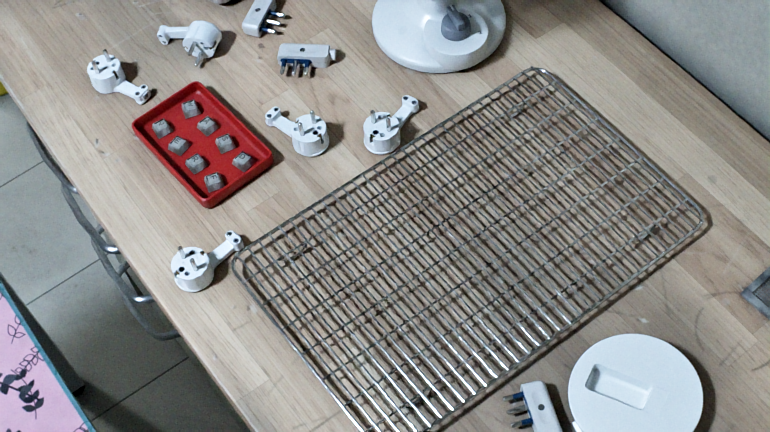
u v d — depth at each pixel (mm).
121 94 1160
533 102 1125
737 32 1048
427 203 1063
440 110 1125
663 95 1123
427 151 1098
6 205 2191
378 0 1196
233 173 1091
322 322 998
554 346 973
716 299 990
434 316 996
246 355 983
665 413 909
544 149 1071
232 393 963
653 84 1131
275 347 986
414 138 1107
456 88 1140
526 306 996
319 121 1092
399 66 1161
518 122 1112
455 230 1045
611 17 1186
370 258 1033
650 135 1095
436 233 1044
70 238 2139
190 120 1131
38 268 2104
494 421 937
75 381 1911
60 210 2177
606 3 1216
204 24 1160
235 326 1000
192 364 1975
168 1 1233
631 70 1143
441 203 1063
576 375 933
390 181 1080
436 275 1019
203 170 1095
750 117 1109
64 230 2150
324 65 1161
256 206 1071
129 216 1072
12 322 1191
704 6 1069
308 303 1009
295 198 1074
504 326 967
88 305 2053
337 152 1102
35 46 1207
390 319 996
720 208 1043
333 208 1066
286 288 1002
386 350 979
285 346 986
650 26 1169
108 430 1910
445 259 1028
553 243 1032
